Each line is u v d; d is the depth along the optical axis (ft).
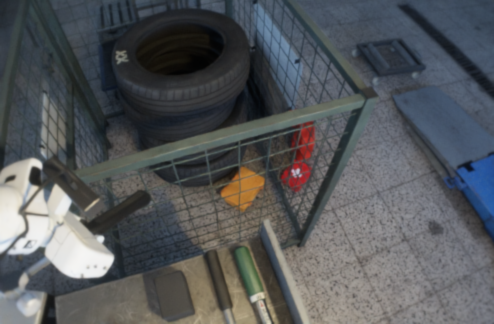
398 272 4.885
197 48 5.207
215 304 2.123
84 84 5.598
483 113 6.757
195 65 5.729
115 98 7.106
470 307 4.505
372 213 5.475
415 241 5.160
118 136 6.503
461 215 5.386
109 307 2.108
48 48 4.103
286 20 8.674
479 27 8.735
